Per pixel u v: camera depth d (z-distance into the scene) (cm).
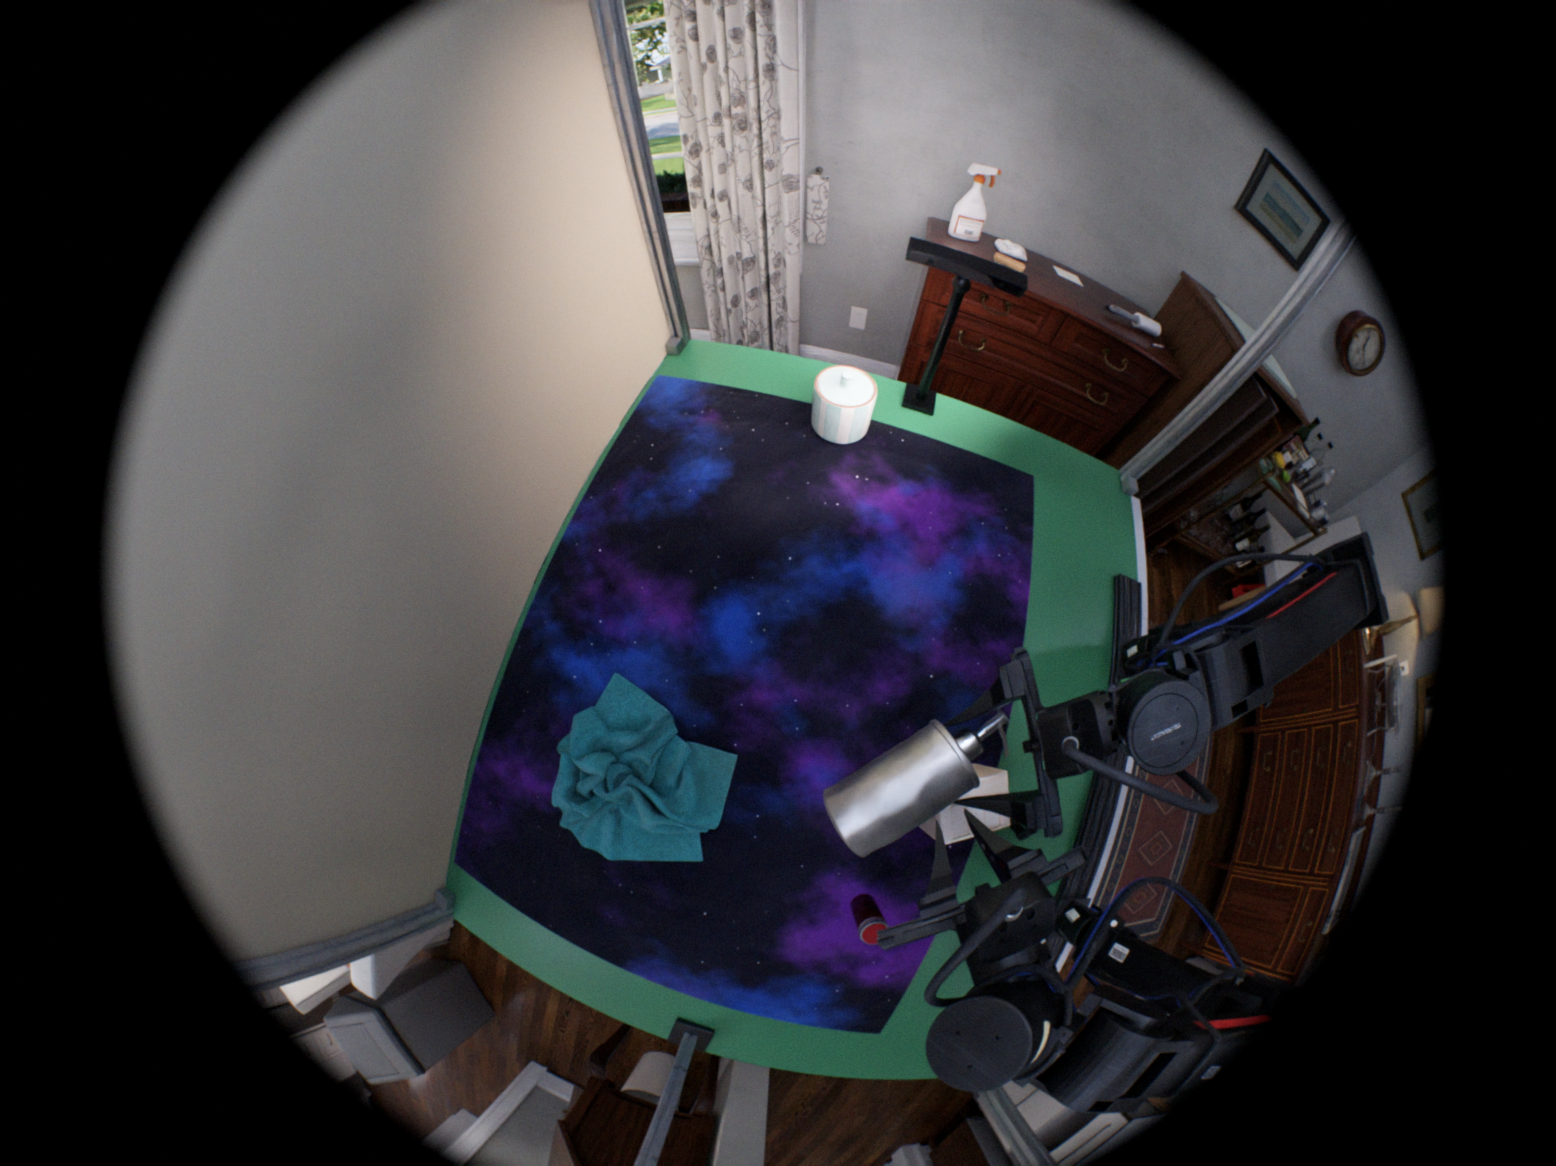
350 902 18.9
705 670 51.8
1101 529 57.2
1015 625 52.3
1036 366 99.9
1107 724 22.1
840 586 55.2
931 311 98.1
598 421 60.3
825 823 44.5
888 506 59.2
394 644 31.8
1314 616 10.9
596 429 60.6
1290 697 75.2
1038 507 58.9
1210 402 34.6
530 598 55.8
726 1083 57.1
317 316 13.0
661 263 54.1
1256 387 48.9
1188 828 97.0
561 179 28.9
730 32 38.7
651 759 46.4
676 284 60.1
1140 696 17.3
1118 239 68.3
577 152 27.8
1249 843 64.7
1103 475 61.2
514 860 41.7
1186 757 13.8
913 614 53.5
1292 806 49.4
